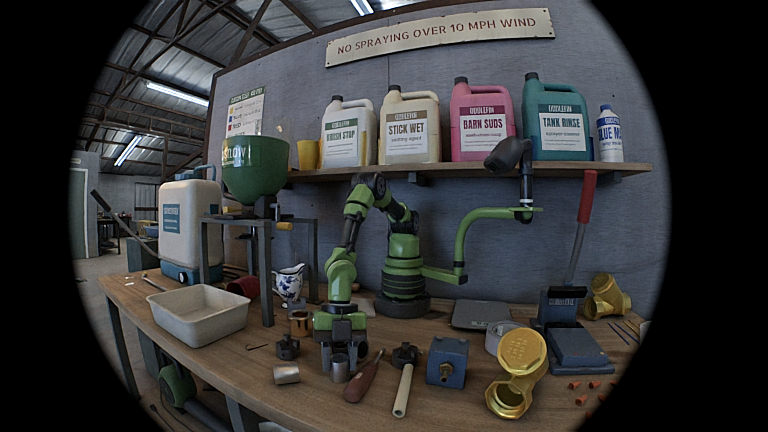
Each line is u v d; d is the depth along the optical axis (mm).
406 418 325
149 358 1271
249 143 680
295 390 385
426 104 750
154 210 8913
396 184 953
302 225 1118
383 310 738
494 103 672
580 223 463
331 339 422
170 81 4437
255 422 444
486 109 681
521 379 306
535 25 721
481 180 836
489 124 679
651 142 587
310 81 1110
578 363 369
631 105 612
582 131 576
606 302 552
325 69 1079
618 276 642
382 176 576
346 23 1038
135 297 676
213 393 1021
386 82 967
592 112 676
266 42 4311
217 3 3025
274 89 1197
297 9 3228
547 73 733
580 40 671
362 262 1006
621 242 642
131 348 1525
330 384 411
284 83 1172
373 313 742
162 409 808
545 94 613
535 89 631
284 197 1158
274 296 870
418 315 718
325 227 1072
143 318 549
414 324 675
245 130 1267
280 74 1185
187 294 657
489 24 788
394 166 748
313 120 1099
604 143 570
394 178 936
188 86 4839
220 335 527
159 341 490
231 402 420
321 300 843
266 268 625
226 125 1343
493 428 283
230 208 685
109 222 4568
